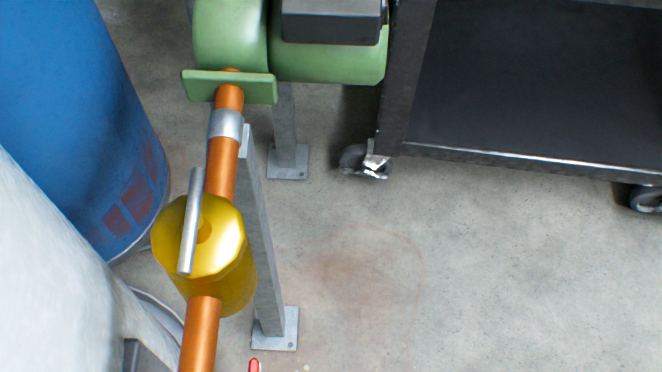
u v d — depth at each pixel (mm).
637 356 1326
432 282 1382
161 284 1372
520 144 1297
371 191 1467
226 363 1308
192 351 528
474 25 1416
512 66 1373
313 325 1341
